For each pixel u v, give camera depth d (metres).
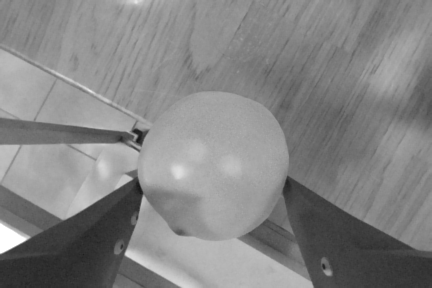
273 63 0.211
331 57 0.212
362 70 0.212
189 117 0.098
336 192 0.216
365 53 0.212
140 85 0.211
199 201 0.092
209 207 0.093
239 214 0.095
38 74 0.946
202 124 0.095
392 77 0.213
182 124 0.097
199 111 0.099
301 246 0.108
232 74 0.211
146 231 0.650
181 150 0.092
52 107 0.952
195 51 0.210
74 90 0.950
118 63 0.210
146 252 0.652
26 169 0.961
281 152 0.106
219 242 0.653
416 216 0.218
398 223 0.218
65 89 0.949
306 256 0.104
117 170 0.744
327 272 0.087
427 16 0.211
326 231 0.088
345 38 0.211
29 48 0.209
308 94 0.213
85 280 0.081
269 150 0.099
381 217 0.218
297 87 0.212
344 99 0.213
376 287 0.067
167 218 0.105
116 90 0.211
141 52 0.210
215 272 0.656
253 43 0.210
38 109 0.952
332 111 0.213
